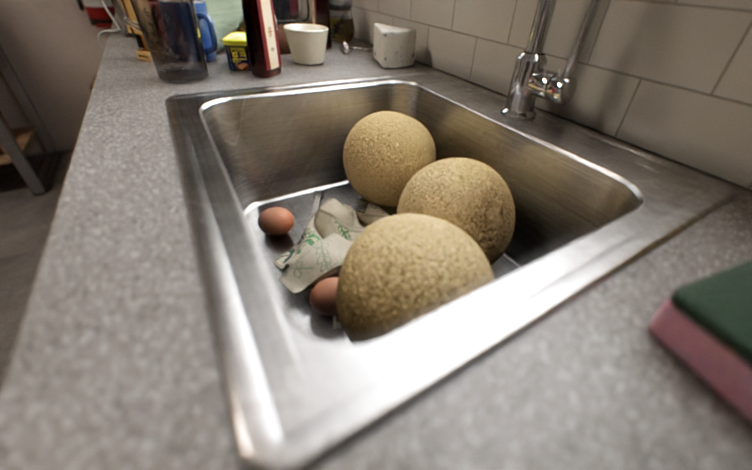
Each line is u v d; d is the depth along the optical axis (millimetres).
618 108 449
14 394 156
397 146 507
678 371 185
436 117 598
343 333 393
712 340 174
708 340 175
